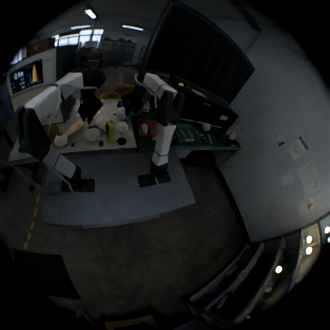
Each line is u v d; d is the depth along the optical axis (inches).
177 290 27.00
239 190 62.96
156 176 21.96
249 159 55.75
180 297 24.26
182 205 23.74
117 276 25.46
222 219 58.65
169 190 24.86
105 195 18.99
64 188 15.54
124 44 157.86
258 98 42.35
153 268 32.57
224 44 24.16
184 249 41.86
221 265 39.26
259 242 40.08
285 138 32.76
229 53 28.39
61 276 13.25
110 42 145.21
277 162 38.79
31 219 19.81
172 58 30.00
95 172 20.66
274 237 32.00
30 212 21.09
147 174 24.77
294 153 28.57
